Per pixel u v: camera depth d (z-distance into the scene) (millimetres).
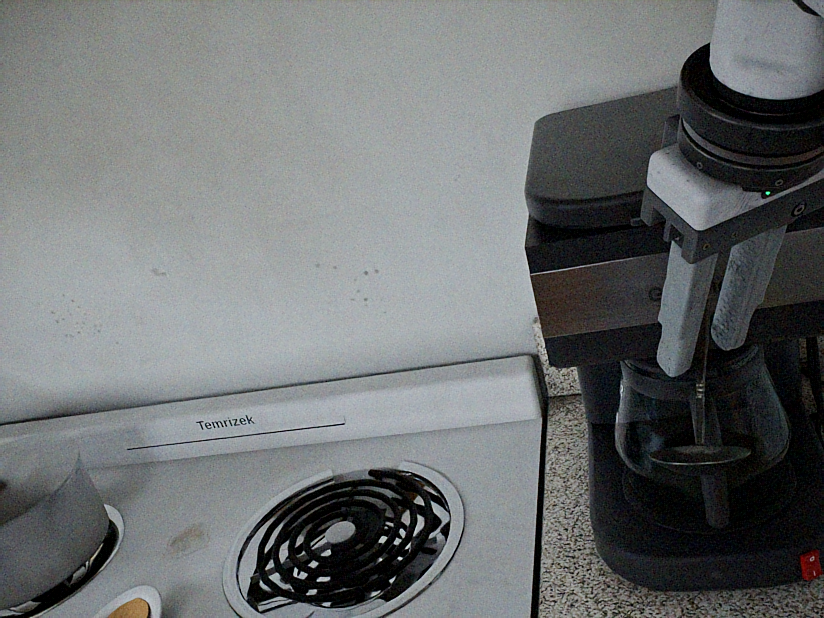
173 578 861
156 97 911
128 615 803
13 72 928
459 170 886
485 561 765
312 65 863
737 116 339
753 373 631
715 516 609
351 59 852
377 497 880
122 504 1013
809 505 666
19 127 959
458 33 821
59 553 875
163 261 1007
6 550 841
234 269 993
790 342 751
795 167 342
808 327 555
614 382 802
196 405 1060
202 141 925
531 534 781
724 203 357
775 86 322
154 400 1110
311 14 839
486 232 912
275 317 1014
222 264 993
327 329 1008
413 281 957
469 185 891
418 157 887
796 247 531
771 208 376
